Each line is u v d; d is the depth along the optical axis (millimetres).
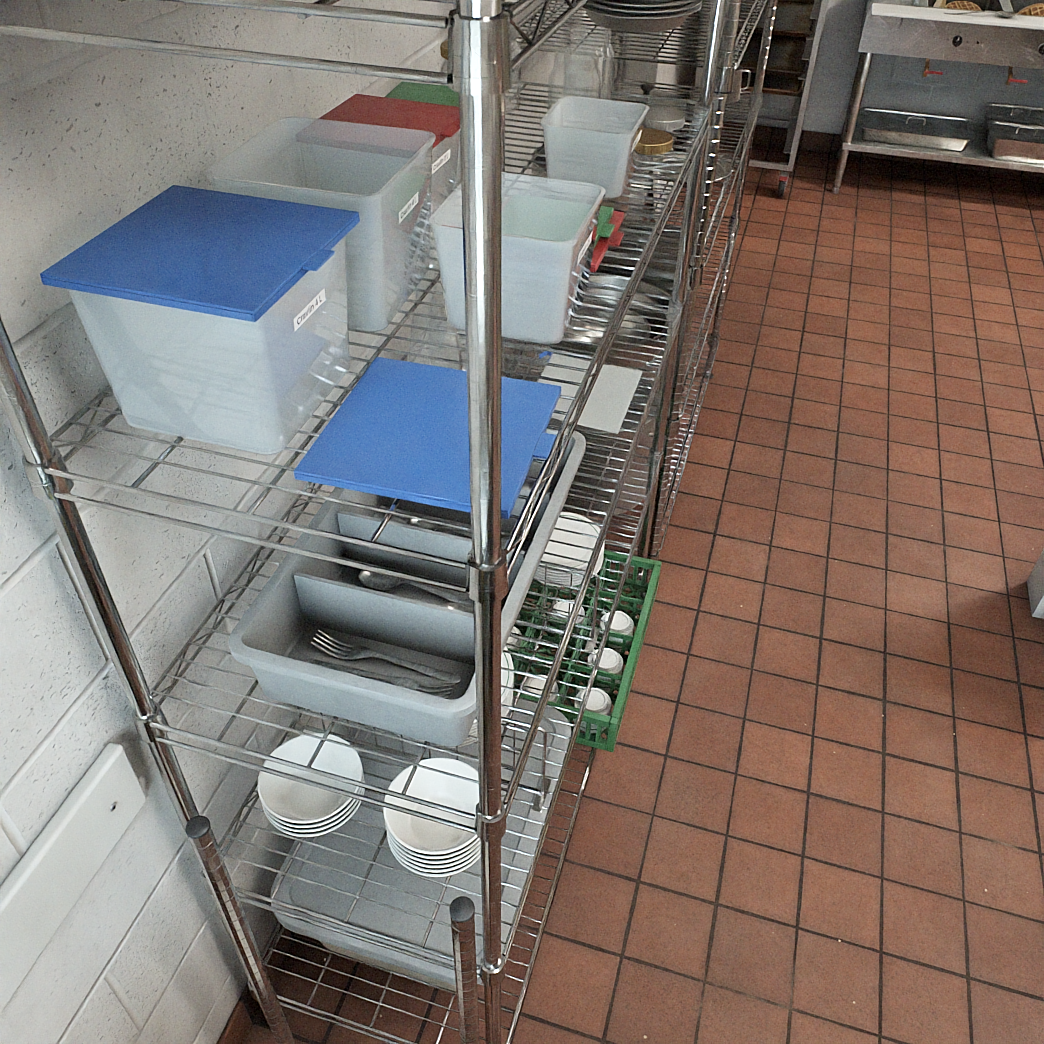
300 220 850
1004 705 2285
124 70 913
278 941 1682
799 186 4710
